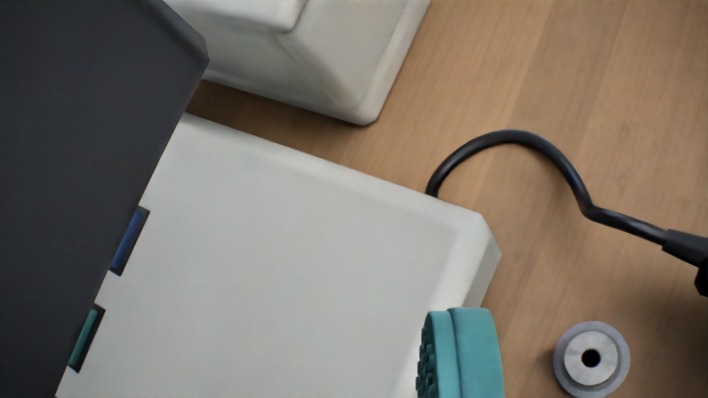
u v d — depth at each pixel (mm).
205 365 310
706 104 308
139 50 155
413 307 281
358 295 292
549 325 307
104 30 144
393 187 309
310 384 287
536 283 316
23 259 143
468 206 343
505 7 371
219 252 327
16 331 147
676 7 330
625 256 303
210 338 314
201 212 340
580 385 279
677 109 314
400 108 377
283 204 322
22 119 132
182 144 359
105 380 330
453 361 95
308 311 299
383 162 370
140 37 154
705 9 323
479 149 346
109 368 332
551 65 349
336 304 295
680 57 321
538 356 305
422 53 383
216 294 320
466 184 347
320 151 388
